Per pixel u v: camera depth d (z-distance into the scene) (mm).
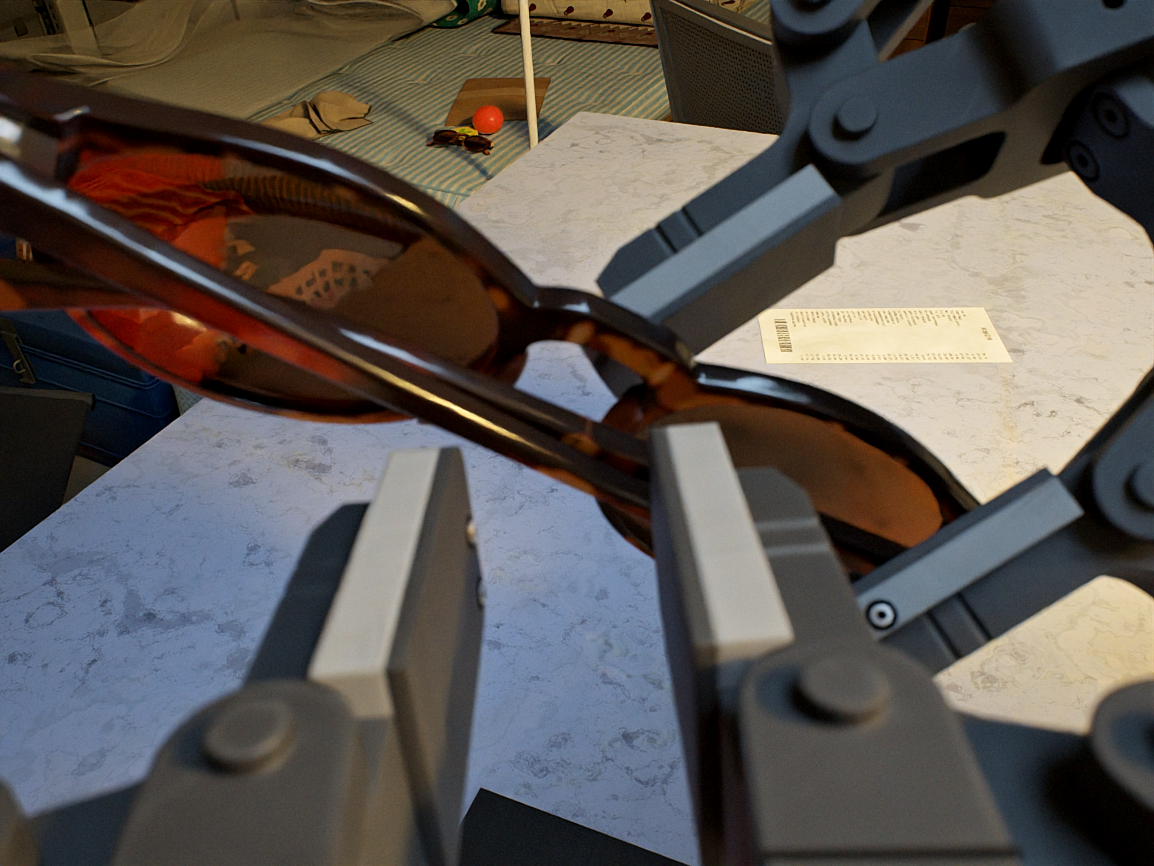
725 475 83
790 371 683
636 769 436
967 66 116
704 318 128
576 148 1039
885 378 671
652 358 117
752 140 1034
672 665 88
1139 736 51
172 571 551
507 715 463
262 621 518
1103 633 486
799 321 735
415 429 649
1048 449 602
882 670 57
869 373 677
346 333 105
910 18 141
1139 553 107
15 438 1438
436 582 77
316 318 101
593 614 511
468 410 108
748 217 120
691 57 1434
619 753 443
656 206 913
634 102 2178
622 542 554
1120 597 504
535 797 428
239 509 592
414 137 2043
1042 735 58
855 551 127
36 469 1397
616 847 406
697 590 68
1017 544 106
